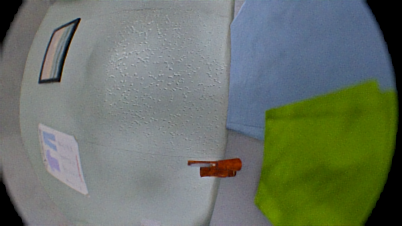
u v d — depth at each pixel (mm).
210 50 328
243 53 196
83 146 289
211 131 335
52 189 248
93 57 284
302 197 53
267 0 101
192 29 320
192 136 330
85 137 290
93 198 292
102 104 296
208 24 325
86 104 288
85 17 262
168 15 309
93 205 291
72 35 254
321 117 54
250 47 170
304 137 68
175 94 321
